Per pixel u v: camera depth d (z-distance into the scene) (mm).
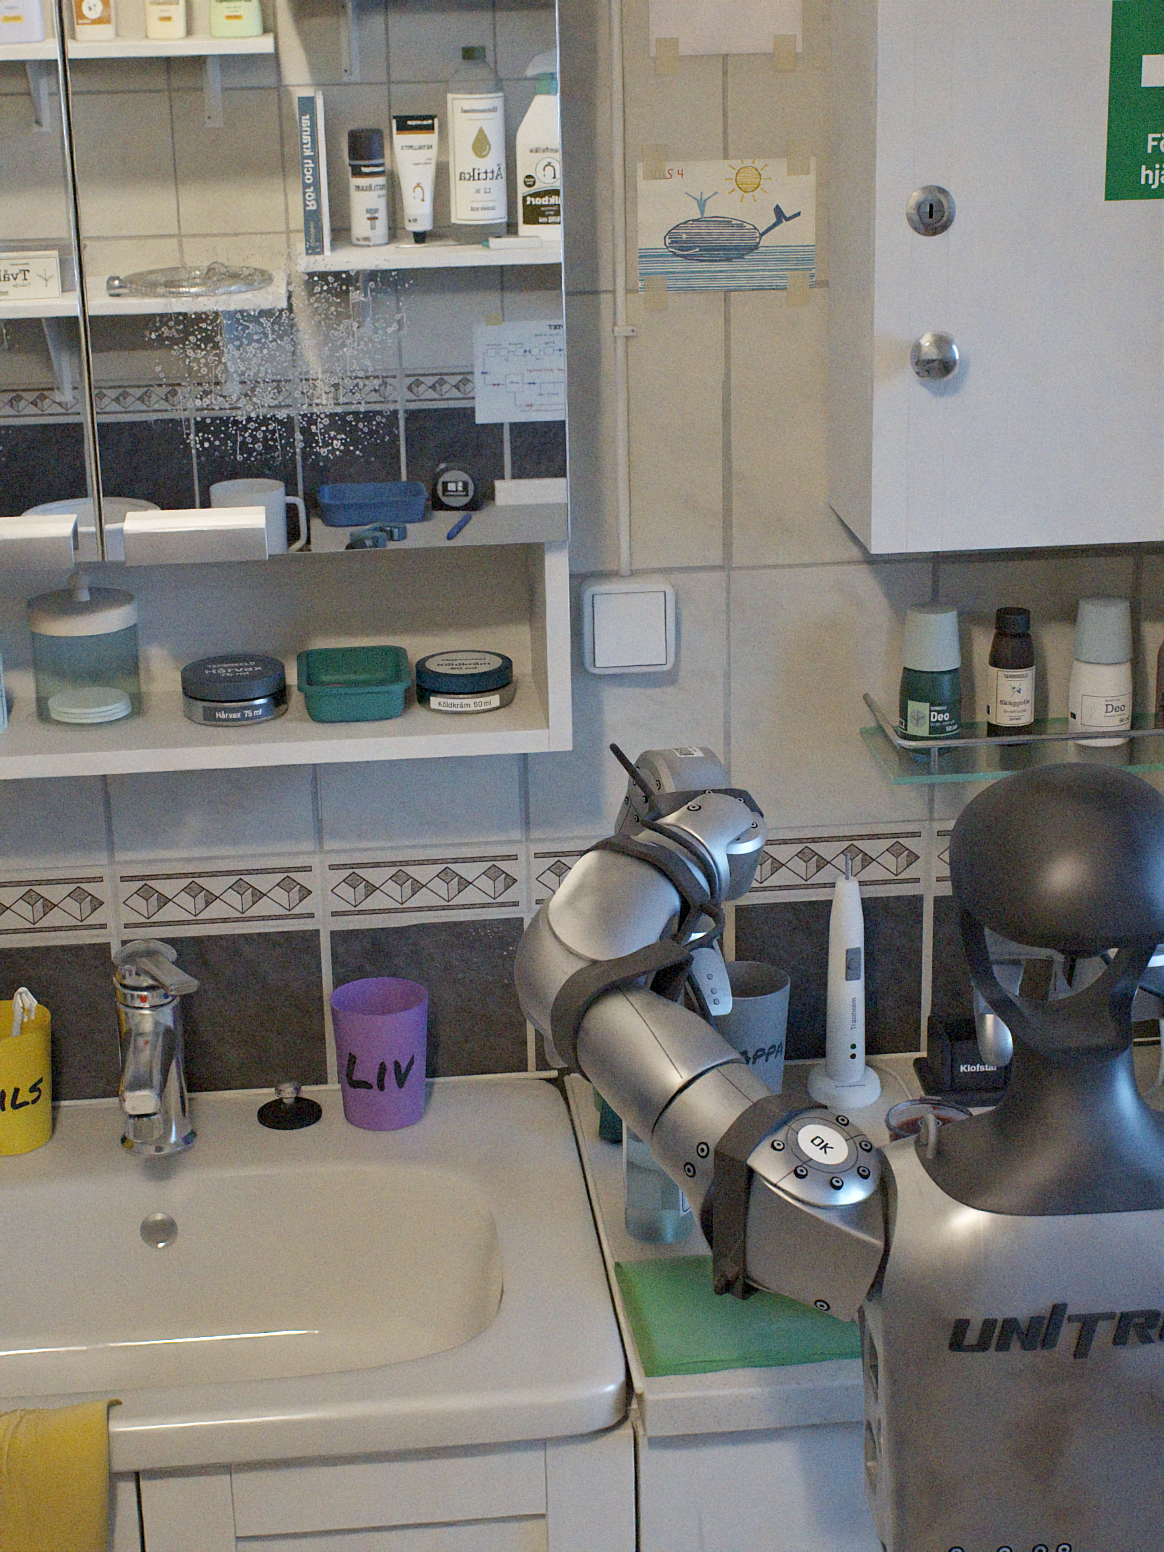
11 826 1975
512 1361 1677
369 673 1937
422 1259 1942
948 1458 1328
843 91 1821
